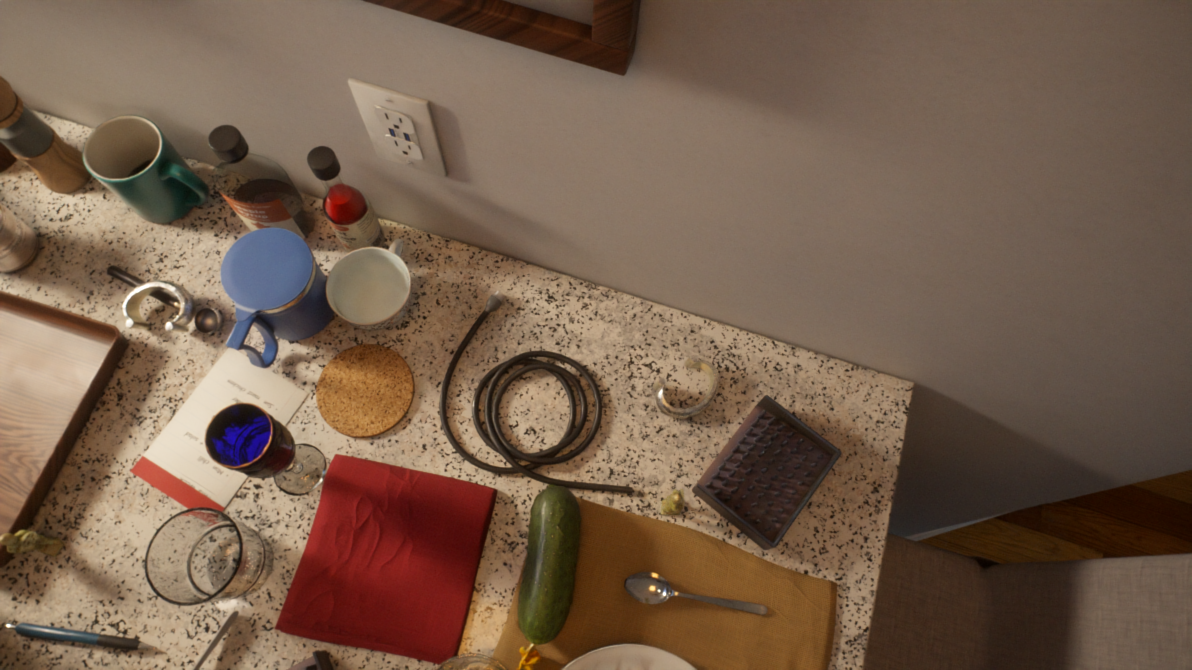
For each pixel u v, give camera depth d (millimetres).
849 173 559
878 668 984
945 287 657
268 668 723
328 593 742
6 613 731
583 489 791
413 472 779
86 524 761
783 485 779
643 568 764
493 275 870
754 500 782
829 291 726
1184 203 483
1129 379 701
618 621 747
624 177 657
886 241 622
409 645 730
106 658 721
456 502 762
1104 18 386
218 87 736
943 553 1039
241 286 745
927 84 461
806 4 435
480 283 866
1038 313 648
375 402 808
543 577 714
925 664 987
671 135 584
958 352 756
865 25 436
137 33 692
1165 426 761
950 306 682
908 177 543
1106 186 491
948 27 420
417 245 879
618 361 840
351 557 754
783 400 832
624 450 807
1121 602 814
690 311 866
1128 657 786
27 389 801
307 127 753
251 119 775
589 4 470
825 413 829
